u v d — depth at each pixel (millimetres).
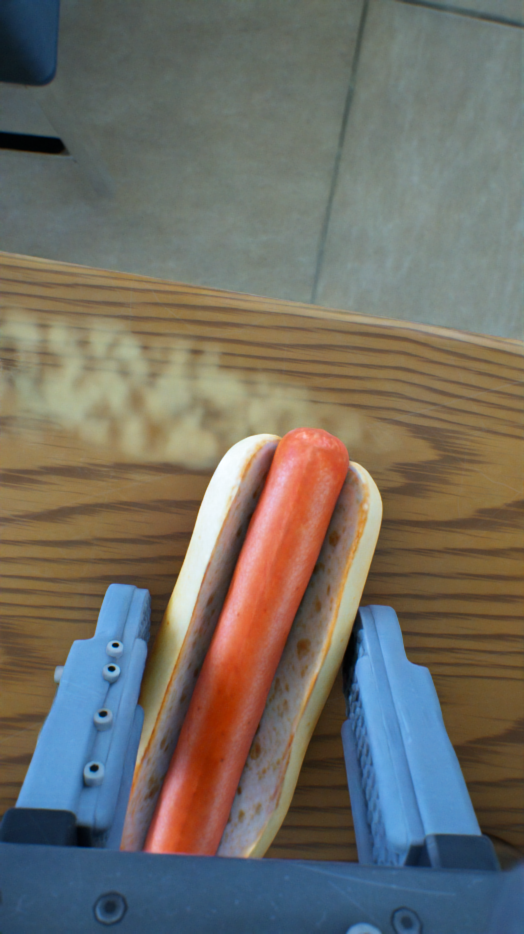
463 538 200
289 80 809
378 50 810
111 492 194
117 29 793
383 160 824
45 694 200
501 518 200
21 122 800
